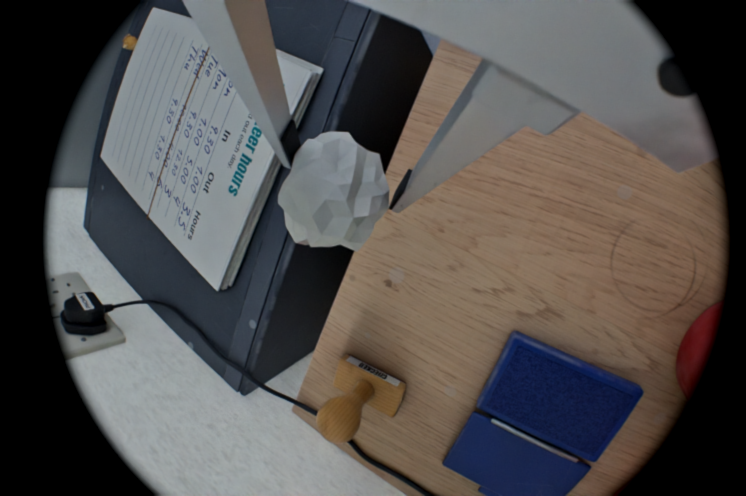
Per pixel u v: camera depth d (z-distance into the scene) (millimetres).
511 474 215
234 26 64
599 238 191
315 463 264
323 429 194
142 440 208
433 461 247
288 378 353
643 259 181
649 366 182
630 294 186
